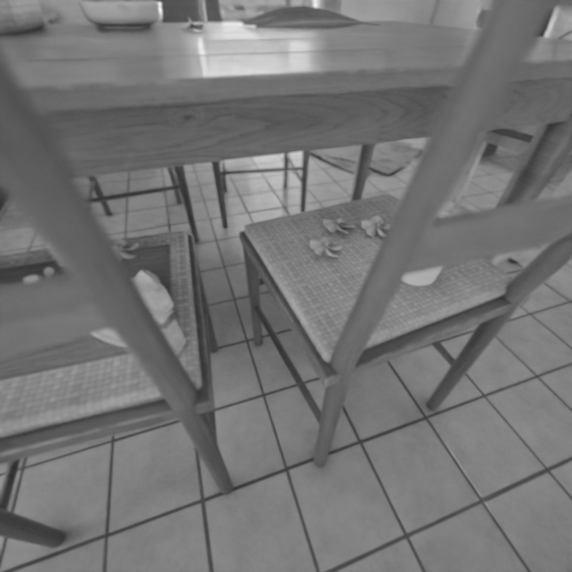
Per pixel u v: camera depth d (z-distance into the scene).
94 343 0.438
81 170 0.423
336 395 0.474
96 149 0.411
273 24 0.842
